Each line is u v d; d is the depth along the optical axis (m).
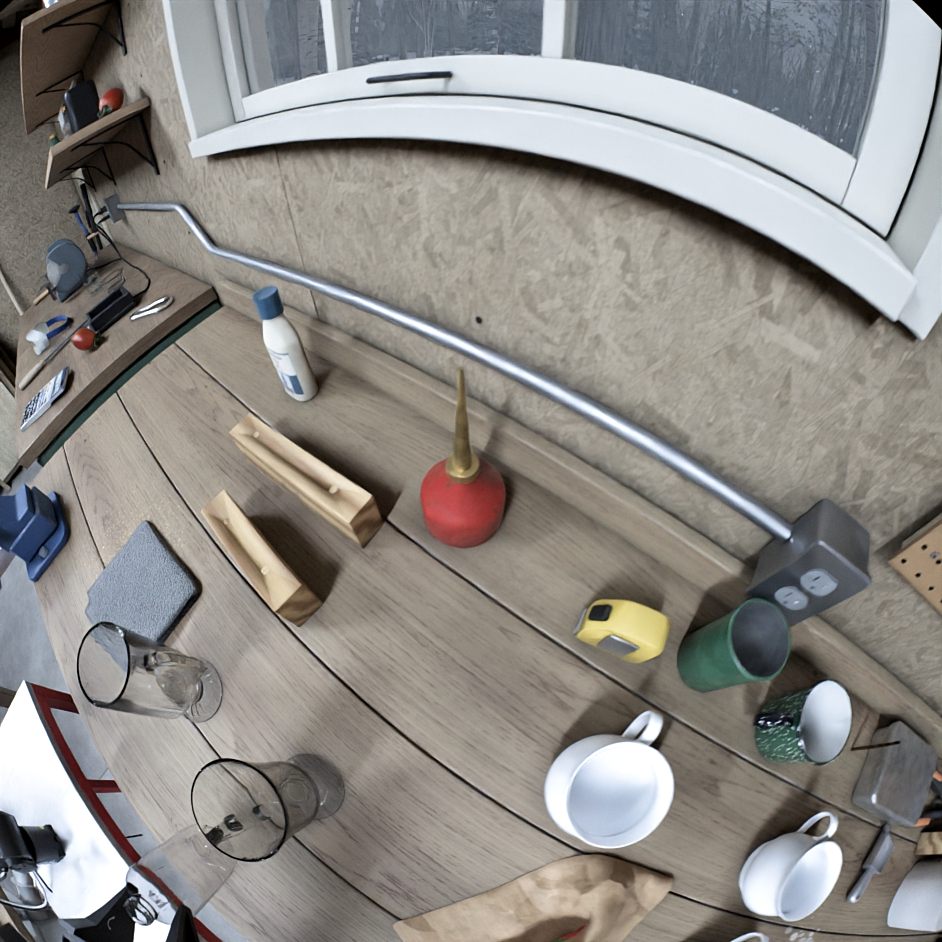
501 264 0.314
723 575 0.360
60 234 1.379
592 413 0.347
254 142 0.312
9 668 0.974
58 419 0.577
